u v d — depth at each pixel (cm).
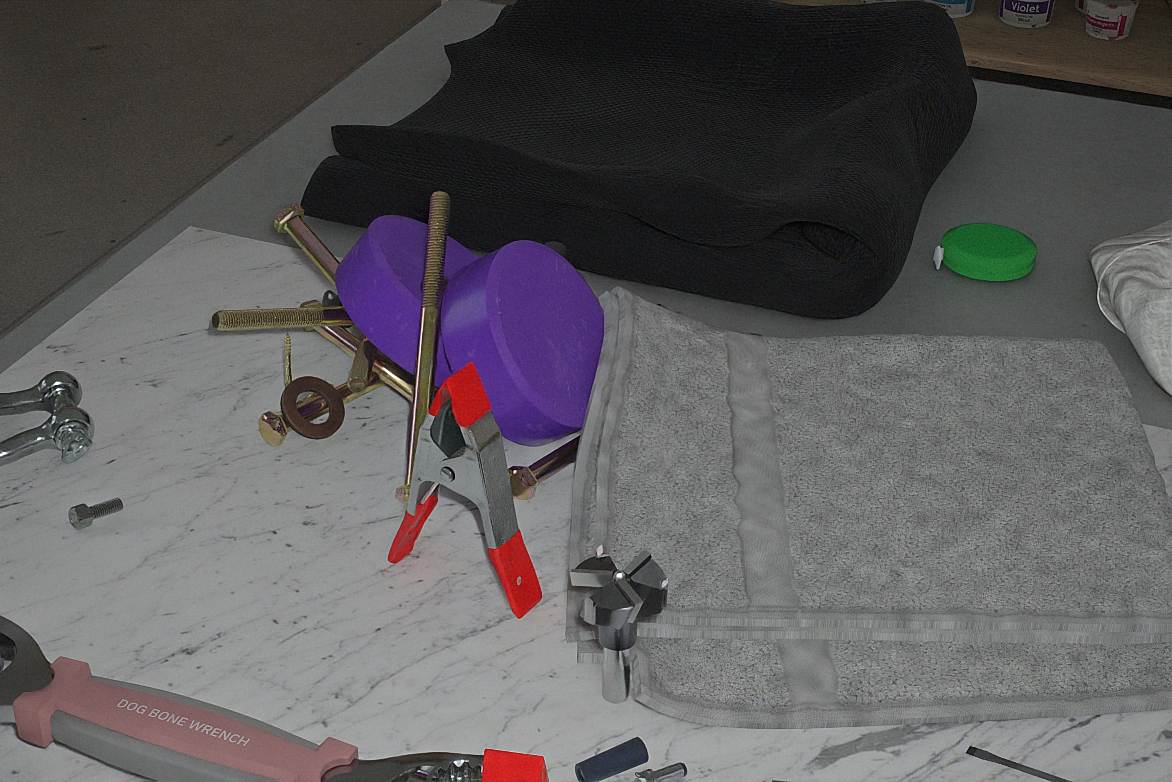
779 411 82.9
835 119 100.7
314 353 89.4
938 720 67.6
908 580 72.7
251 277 95.8
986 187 106.6
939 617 70.7
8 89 333.5
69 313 92.5
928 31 107.7
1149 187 107.0
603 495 77.1
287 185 105.3
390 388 86.8
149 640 71.1
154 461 81.4
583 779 64.9
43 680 65.2
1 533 76.7
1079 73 307.2
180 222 101.2
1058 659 69.9
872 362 86.3
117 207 294.3
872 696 68.1
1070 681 68.8
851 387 84.8
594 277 96.6
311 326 84.6
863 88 108.4
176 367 88.1
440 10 129.3
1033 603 71.6
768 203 91.4
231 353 89.3
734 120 109.2
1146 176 108.2
